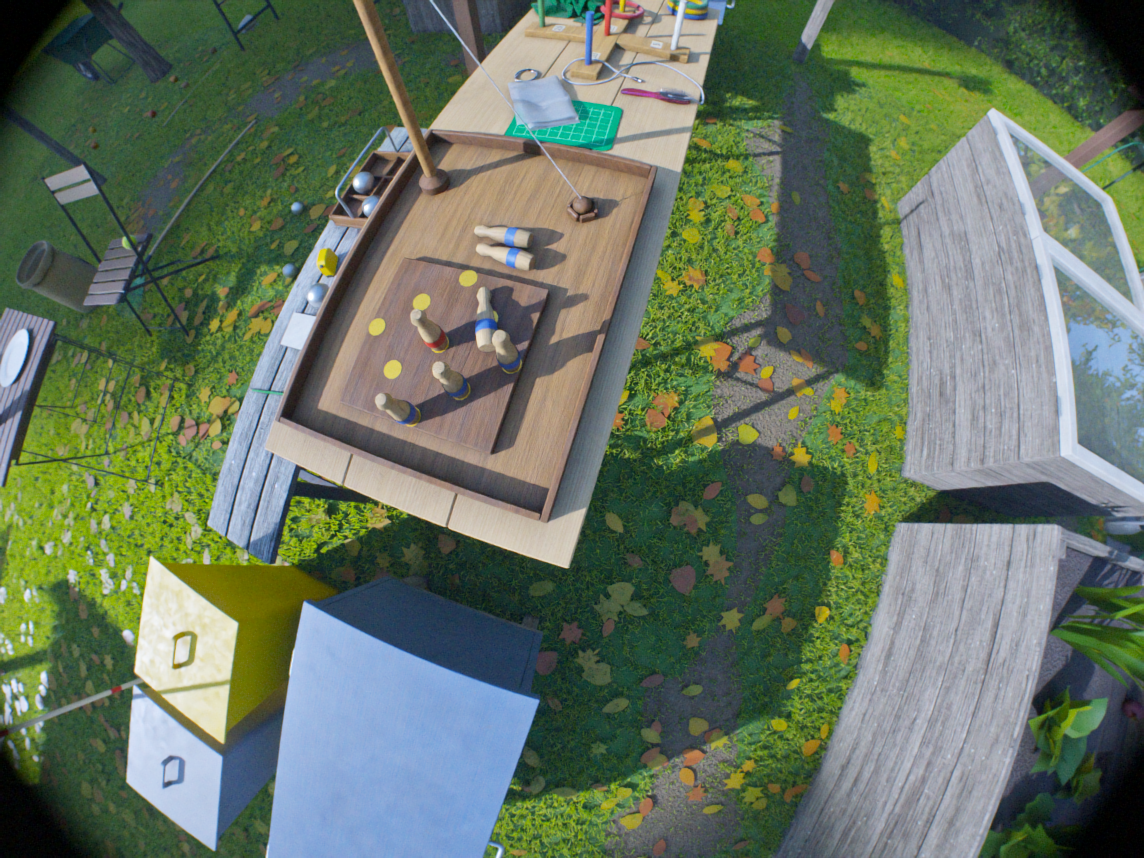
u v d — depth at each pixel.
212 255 1.562
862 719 1.040
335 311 0.637
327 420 0.601
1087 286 0.751
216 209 1.590
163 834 0.939
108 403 1.381
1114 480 0.606
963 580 0.879
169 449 1.359
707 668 1.226
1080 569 0.631
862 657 1.196
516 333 0.610
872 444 1.382
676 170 0.724
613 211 0.678
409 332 0.611
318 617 0.659
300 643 0.646
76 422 1.357
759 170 1.641
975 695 0.670
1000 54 2.147
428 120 1.702
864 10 2.194
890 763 0.821
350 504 1.331
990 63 2.203
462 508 0.595
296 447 0.610
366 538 1.274
